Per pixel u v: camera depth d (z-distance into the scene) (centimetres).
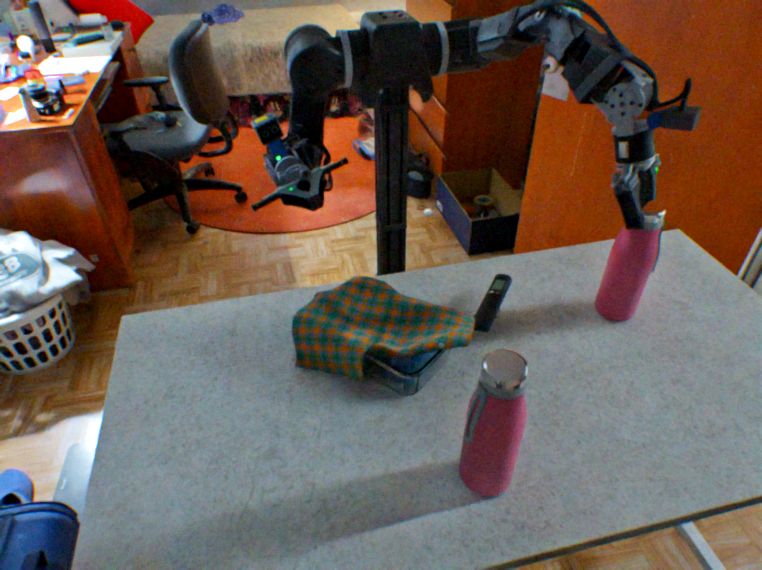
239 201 290.1
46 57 253.7
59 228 214.7
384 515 70.2
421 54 102.9
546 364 90.2
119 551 67.1
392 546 67.1
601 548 147.4
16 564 121.9
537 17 90.0
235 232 271.5
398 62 102.7
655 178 88.8
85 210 212.4
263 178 314.3
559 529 68.5
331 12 415.6
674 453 76.8
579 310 100.5
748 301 101.9
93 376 198.2
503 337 95.3
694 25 144.1
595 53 81.9
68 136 194.2
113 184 234.4
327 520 69.8
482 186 287.0
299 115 109.2
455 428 80.5
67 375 198.7
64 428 180.5
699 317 98.6
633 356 91.4
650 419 81.3
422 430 80.3
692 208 163.8
